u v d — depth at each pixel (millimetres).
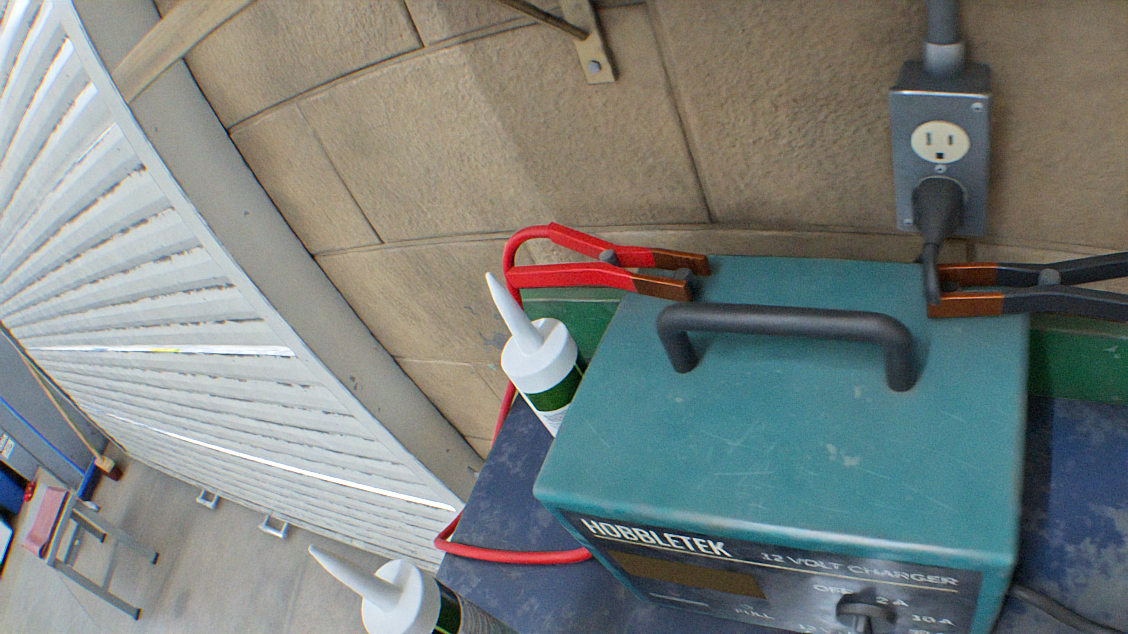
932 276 345
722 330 345
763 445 353
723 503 336
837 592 382
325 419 857
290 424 928
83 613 1479
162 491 1789
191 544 1623
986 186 380
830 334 333
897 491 331
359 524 1367
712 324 342
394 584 307
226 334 696
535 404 404
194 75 361
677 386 380
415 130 442
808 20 347
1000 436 343
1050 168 409
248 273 512
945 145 357
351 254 595
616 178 476
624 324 413
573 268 418
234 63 359
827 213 480
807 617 438
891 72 371
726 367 384
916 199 372
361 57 374
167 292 629
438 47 375
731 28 357
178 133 368
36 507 1205
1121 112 360
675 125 428
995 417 350
